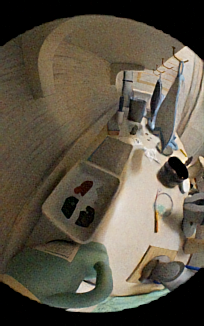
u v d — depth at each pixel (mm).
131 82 626
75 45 82
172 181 231
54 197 220
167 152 353
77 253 102
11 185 132
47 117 174
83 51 118
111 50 121
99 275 54
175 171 285
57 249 97
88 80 234
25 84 82
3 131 90
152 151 377
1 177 106
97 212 239
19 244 124
